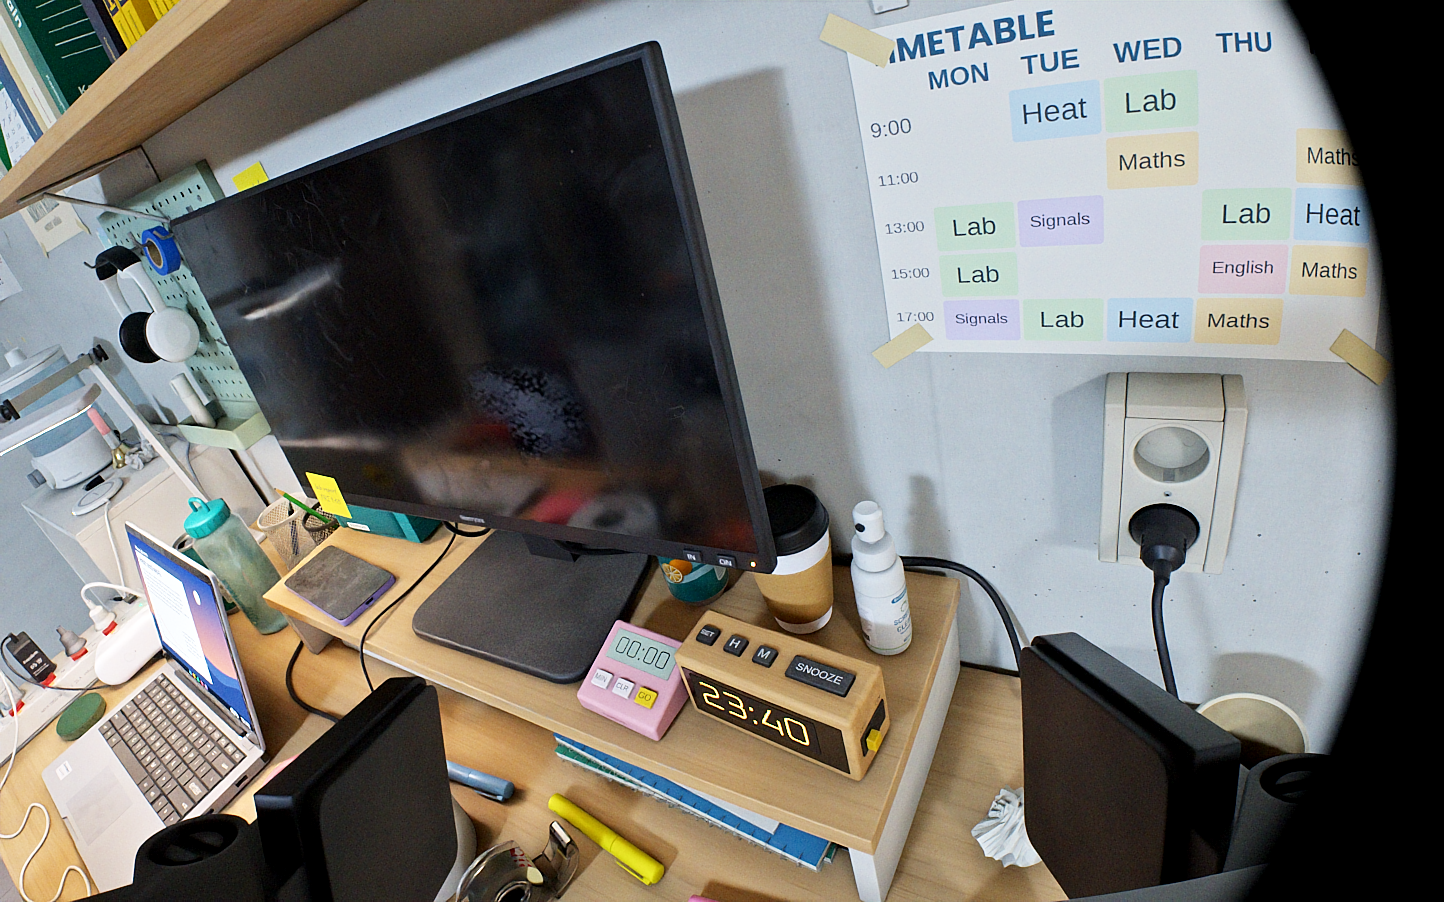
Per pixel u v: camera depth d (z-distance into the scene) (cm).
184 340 101.4
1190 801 5.9
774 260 48.9
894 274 44.5
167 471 122.6
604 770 60.4
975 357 44.6
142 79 44.1
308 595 81.7
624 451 47.6
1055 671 8.5
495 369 50.7
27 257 144.1
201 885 6.4
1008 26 33.4
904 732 44.9
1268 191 30.1
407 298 52.3
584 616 62.7
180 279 100.8
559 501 54.2
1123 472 39.3
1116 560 42.6
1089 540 46.7
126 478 126.1
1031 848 42.2
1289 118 27.7
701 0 41.6
